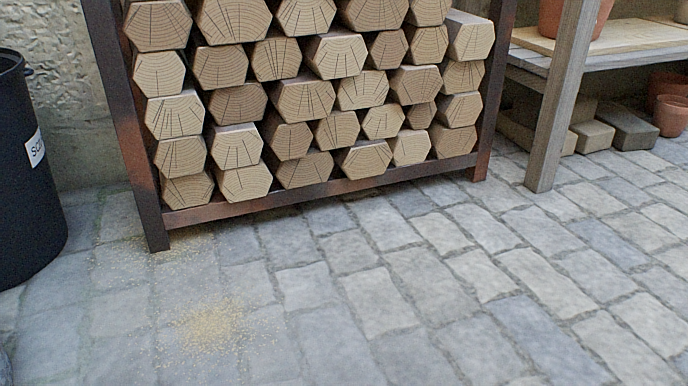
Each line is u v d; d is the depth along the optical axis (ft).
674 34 4.067
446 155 3.589
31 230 2.799
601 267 2.963
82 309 2.671
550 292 2.769
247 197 3.089
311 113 2.926
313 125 3.119
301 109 2.887
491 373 2.293
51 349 2.409
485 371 2.301
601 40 3.831
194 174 2.921
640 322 2.563
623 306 2.673
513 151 4.399
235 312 2.664
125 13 2.520
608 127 4.343
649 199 3.676
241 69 2.704
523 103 4.305
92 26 2.306
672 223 3.375
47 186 2.928
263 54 2.730
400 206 3.588
